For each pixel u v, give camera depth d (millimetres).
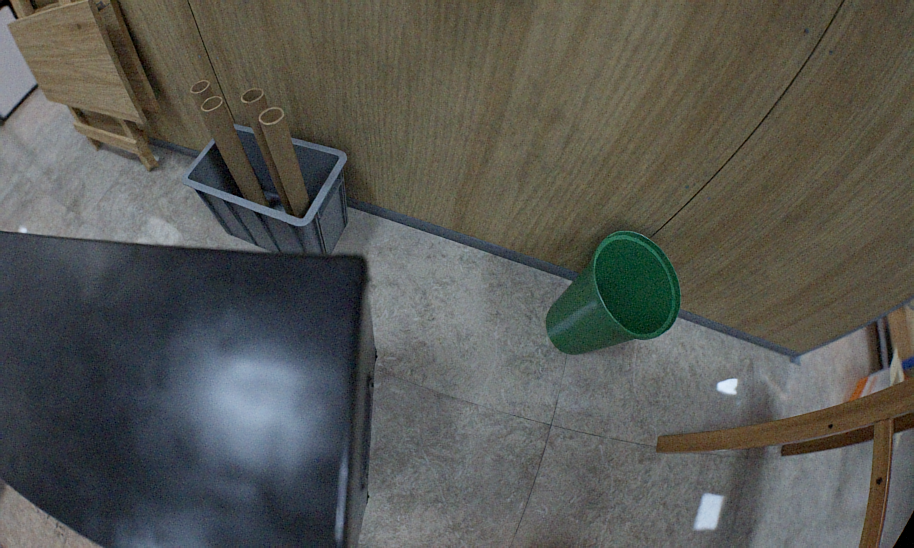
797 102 234
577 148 528
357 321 311
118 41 674
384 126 679
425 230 943
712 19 251
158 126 1037
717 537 404
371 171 819
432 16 446
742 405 598
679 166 445
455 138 633
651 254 588
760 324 608
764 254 453
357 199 947
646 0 288
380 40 514
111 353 288
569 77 433
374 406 723
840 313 378
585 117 474
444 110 588
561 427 668
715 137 368
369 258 915
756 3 195
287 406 270
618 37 348
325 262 340
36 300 314
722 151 376
